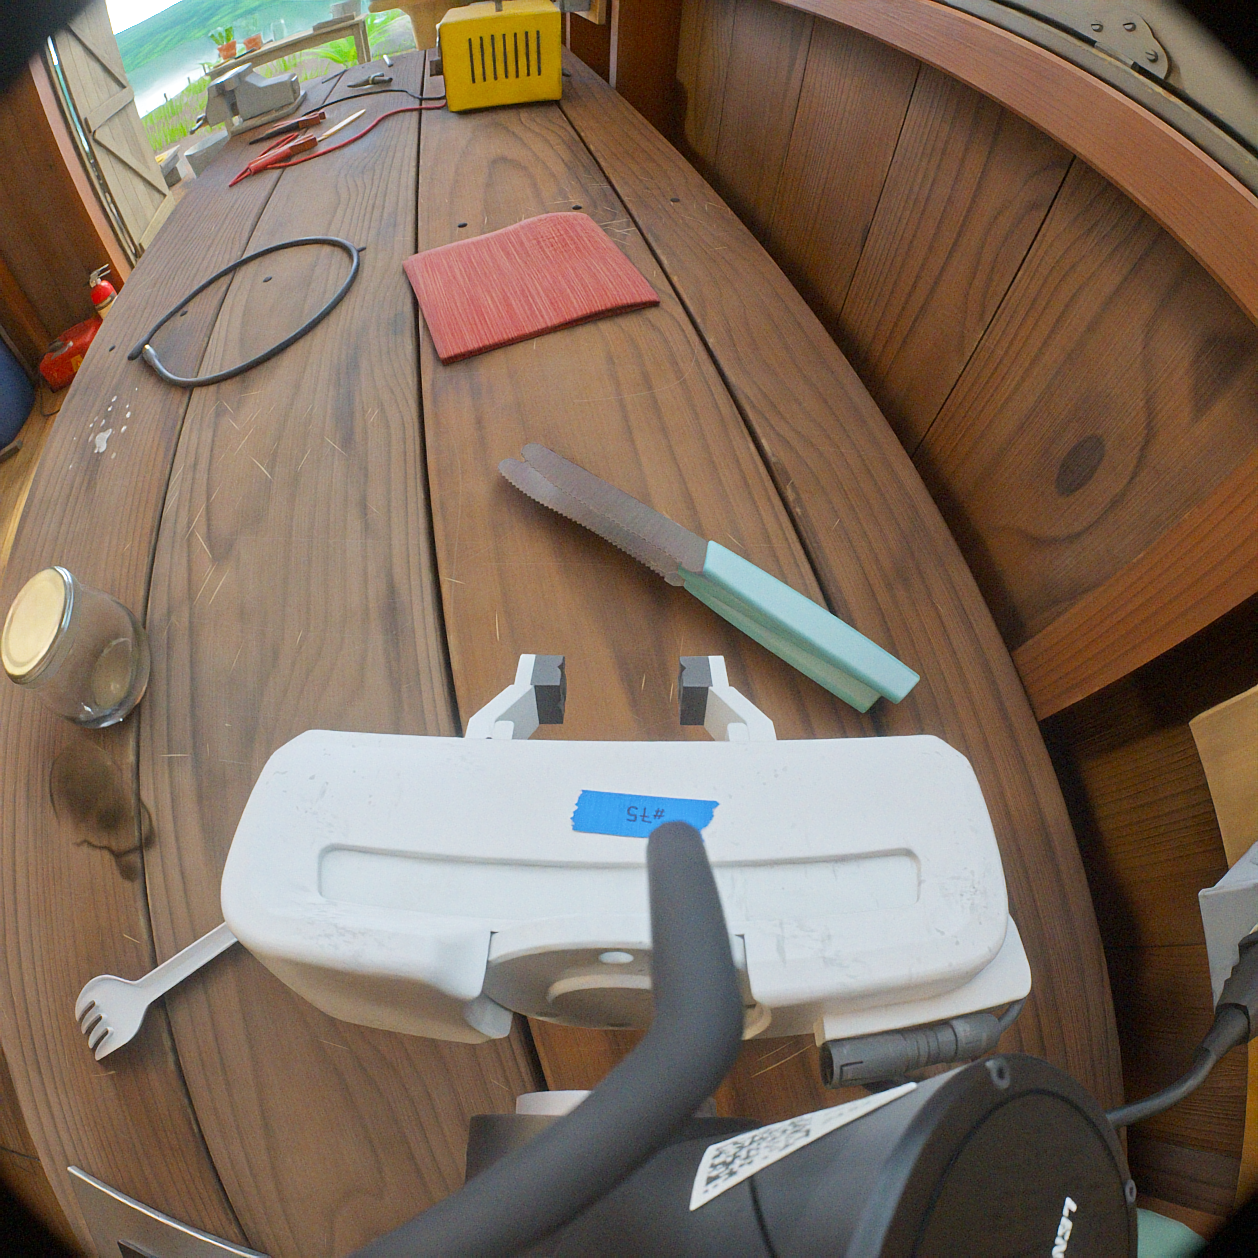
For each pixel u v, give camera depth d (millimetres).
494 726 172
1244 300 99
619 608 281
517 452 316
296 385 339
